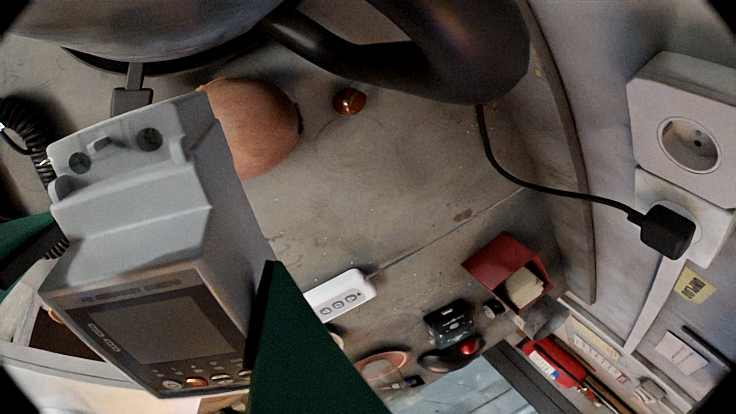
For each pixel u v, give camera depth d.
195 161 0.061
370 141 0.294
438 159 0.331
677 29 0.118
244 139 0.178
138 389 0.367
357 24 0.234
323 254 0.340
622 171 0.273
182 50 0.135
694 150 0.150
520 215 0.431
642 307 0.420
